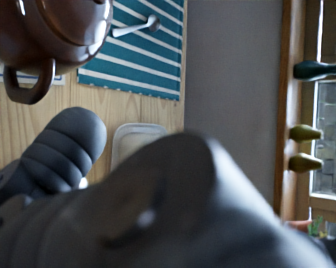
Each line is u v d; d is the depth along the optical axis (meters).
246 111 1.062
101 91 0.502
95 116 0.083
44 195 0.070
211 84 1.129
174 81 0.677
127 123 0.539
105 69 0.503
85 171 0.079
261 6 1.023
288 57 0.962
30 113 0.400
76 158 0.076
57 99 0.433
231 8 1.079
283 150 0.978
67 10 0.276
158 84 0.628
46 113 0.420
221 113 1.112
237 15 1.068
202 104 1.151
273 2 1.002
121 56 0.532
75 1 0.280
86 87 0.475
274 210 0.998
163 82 0.642
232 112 1.089
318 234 0.994
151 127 0.606
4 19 0.268
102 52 0.495
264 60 1.023
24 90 0.305
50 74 0.293
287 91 0.968
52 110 0.427
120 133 0.534
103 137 0.083
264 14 1.019
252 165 1.057
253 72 1.044
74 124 0.078
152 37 0.603
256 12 1.033
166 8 0.637
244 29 1.056
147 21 0.569
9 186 0.065
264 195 1.038
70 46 0.302
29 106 0.398
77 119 0.079
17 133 0.387
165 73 0.646
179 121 0.708
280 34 0.994
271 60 1.011
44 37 0.281
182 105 0.715
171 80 0.666
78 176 0.077
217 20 1.108
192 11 1.162
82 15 0.287
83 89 0.471
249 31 1.047
